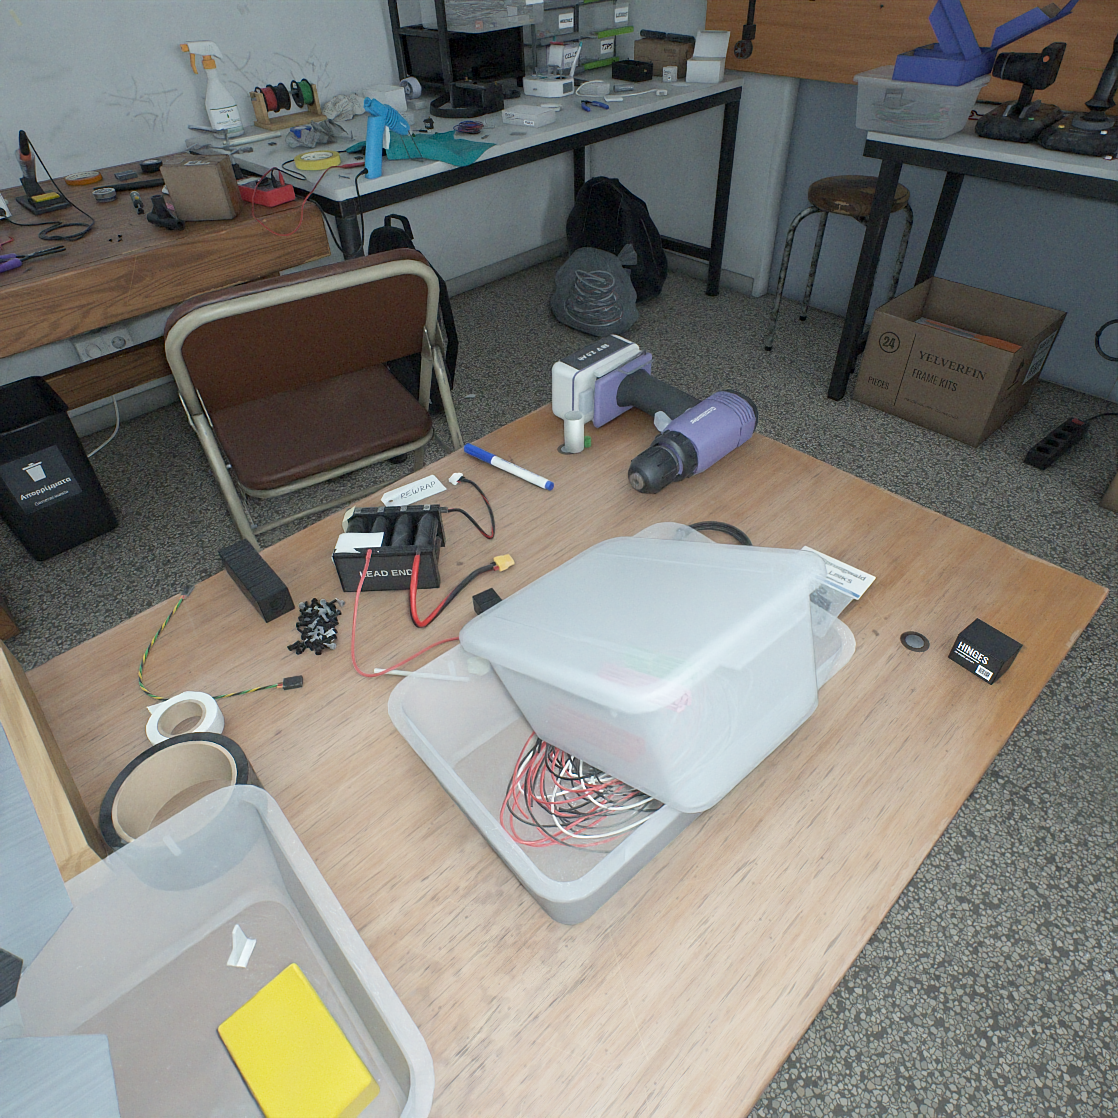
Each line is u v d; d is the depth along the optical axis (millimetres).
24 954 348
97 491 1886
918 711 601
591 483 848
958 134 1842
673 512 804
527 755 565
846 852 515
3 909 363
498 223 3059
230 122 2051
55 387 2003
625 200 2796
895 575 720
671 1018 443
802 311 2765
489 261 3118
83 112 1962
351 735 601
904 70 1757
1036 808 1297
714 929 480
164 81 2052
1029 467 2046
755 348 2629
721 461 873
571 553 759
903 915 1170
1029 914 1165
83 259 1460
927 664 636
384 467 2148
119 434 2333
